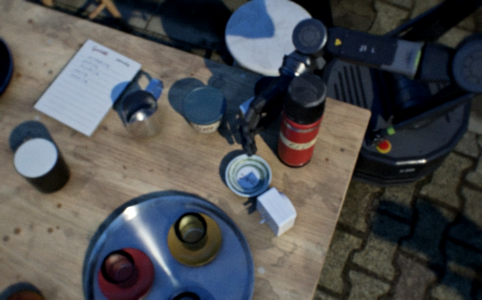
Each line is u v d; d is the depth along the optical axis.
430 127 1.759
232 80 1.228
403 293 1.785
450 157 1.993
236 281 1.033
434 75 0.934
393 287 1.796
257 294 1.027
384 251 1.844
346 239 1.862
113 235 1.071
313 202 1.105
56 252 1.060
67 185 1.120
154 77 1.231
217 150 1.154
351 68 1.853
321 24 0.983
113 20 2.263
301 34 0.993
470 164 1.984
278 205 1.024
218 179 1.126
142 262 1.039
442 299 1.777
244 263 1.048
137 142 1.161
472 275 1.810
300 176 1.129
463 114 1.781
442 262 1.831
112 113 1.191
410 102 1.674
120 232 1.073
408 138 1.742
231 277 1.036
